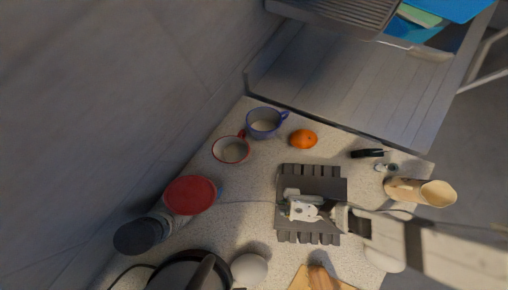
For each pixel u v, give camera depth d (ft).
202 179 0.985
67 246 0.740
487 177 4.139
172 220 0.955
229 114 1.434
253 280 0.972
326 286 1.005
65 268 0.817
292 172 1.212
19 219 0.502
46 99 0.395
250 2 0.822
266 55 1.301
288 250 1.190
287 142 1.377
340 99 1.470
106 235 0.953
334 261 1.175
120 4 0.407
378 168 1.254
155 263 1.169
